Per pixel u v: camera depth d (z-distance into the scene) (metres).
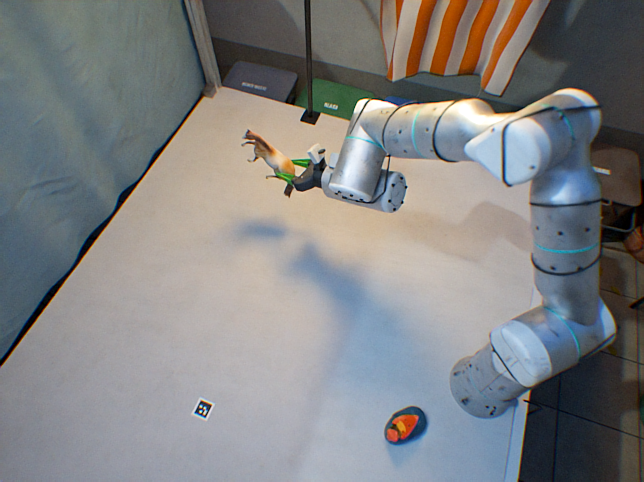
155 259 1.354
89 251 1.370
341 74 2.506
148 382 1.164
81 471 1.057
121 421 1.115
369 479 1.045
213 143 1.599
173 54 1.491
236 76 2.411
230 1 2.359
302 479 1.046
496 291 1.293
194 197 1.474
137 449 1.081
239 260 1.351
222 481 1.045
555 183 0.701
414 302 1.276
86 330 1.238
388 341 1.217
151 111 1.477
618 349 2.051
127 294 1.294
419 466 1.059
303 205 1.455
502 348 0.833
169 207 1.454
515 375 0.825
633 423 1.886
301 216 1.433
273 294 1.292
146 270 1.335
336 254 1.359
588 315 0.788
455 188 1.488
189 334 1.231
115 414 1.123
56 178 1.193
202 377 1.170
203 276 1.323
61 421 1.115
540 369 0.775
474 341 1.216
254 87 2.363
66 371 1.180
